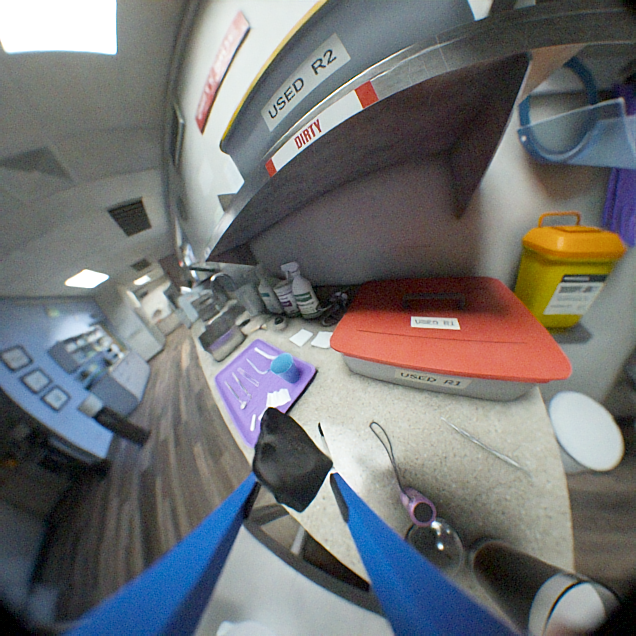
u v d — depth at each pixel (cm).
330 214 42.3
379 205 32.5
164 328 518.2
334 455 16.0
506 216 14.4
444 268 30.6
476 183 11.4
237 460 65.8
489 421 9.2
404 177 24.6
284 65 5.2
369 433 17.6
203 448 74.6
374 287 39.5
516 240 14.7
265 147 13.9
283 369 35.3
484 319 14.8
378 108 7.1
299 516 8.3
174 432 89.0
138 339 289.6
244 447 19.9
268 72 5.9
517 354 8.1
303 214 47.6
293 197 32.5
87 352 100.1
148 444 70.9
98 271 140.3
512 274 18.2
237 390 35.3
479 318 15.5
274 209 37.0
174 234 227.3
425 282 31.2
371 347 22.1
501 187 12.3
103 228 88.4
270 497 42.0
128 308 269.6
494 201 14.8
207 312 119.4
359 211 36.7
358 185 32.1
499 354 9.8
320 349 41.6
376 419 19.3
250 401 30.9
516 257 16.1
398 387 22.8
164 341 407.3
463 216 21.2
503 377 7.9
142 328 304.0
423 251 32.2
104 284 192.3
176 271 401.9
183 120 40.0
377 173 27.5
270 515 15.9
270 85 7.3
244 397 32.5
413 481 8.7
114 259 161.2
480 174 9.7
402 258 37.2
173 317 558.9
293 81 6.6
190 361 227.4
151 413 115.3
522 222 12.2
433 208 24.8
